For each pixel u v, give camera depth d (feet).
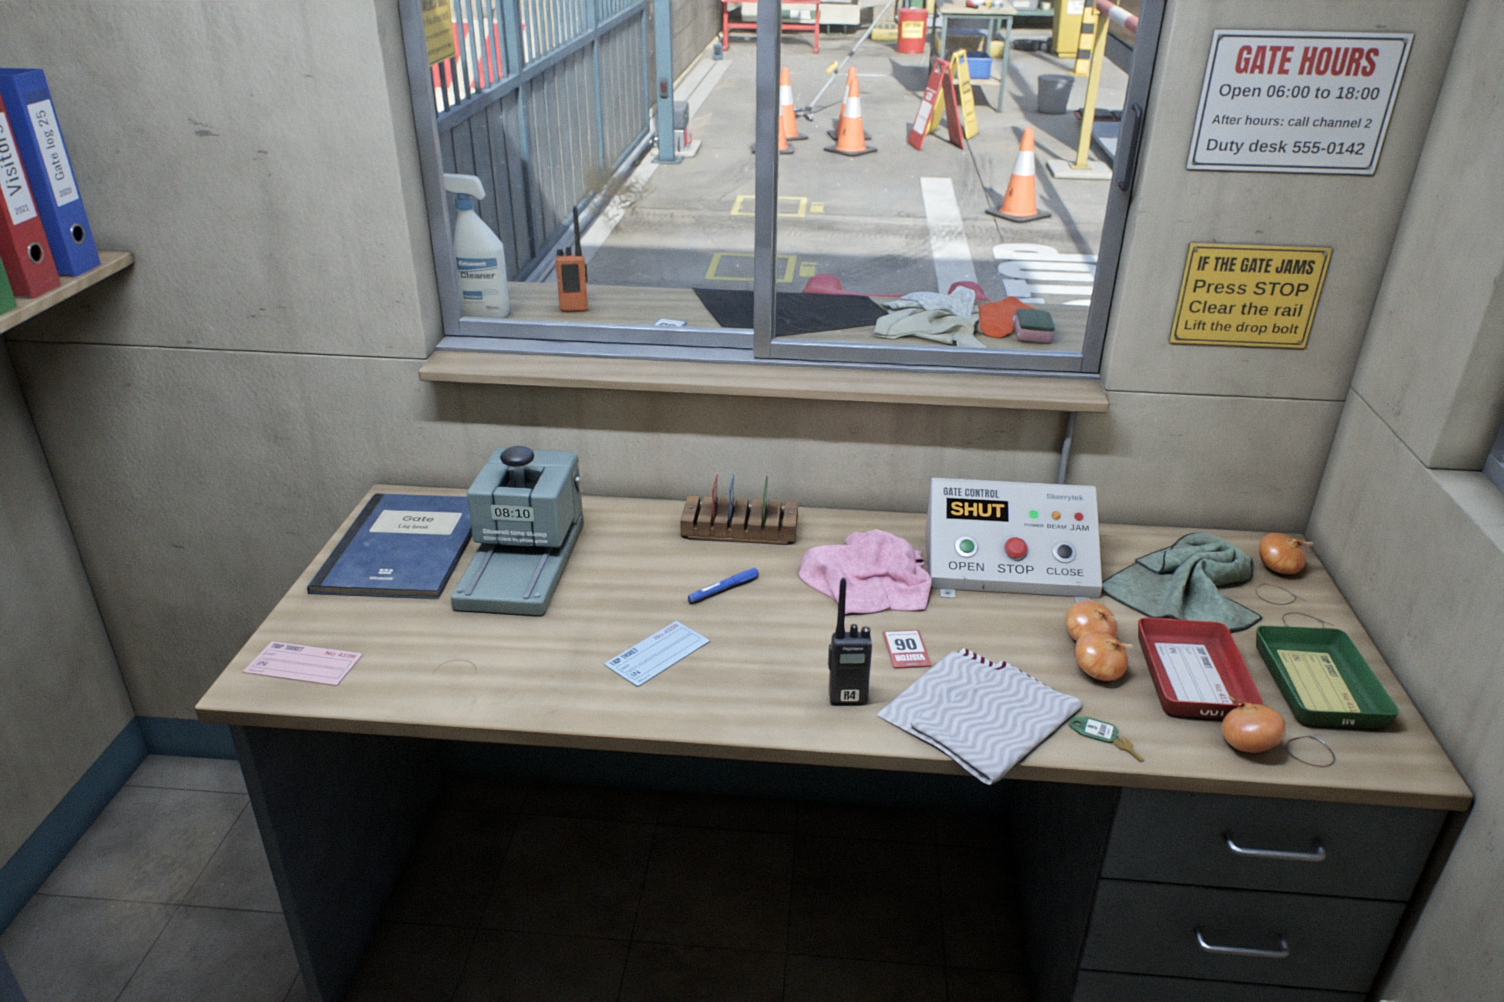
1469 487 5.118
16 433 6.852
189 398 6.796
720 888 7.326
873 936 7.013
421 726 5.050
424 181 6.306
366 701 5.160
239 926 7.024
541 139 17.424
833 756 4.926
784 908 7.192
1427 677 5.169
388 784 7.086
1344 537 6.078
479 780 8.161
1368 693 5.256
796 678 5.344
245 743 5.336
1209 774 4.812
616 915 7.128
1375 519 5.742
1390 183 5.577
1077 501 6.148
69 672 7.445
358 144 5.927
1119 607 5.895
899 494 6.703
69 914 7.092
